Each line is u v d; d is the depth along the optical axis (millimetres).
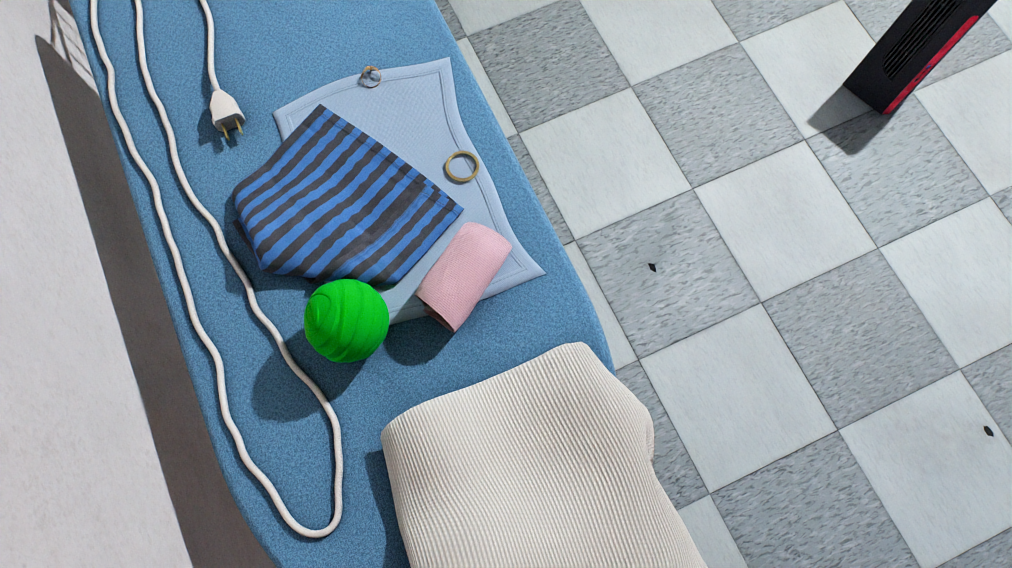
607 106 1577
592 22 1648
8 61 613
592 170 1528
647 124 1561
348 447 518
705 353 1399
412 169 585
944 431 1346
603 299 1437
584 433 503
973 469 1324
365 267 545
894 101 1507
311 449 518
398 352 540
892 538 1288
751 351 1399
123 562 455
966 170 1516
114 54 627
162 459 571
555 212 1498
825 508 1306
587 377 512
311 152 591
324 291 492
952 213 1487
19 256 492
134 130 603
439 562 465
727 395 1373
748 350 1400
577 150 1543
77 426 471
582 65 1611
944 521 1296
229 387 533
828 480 1321
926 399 1365
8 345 435
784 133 1550
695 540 1291
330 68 620
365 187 580
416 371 535
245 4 642
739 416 1360
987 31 1625
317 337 487
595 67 1609
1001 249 1459
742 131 1553
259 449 518
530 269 558
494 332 544
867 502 1308
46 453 425
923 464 1328
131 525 483
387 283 549
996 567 1270
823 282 1442
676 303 1432
